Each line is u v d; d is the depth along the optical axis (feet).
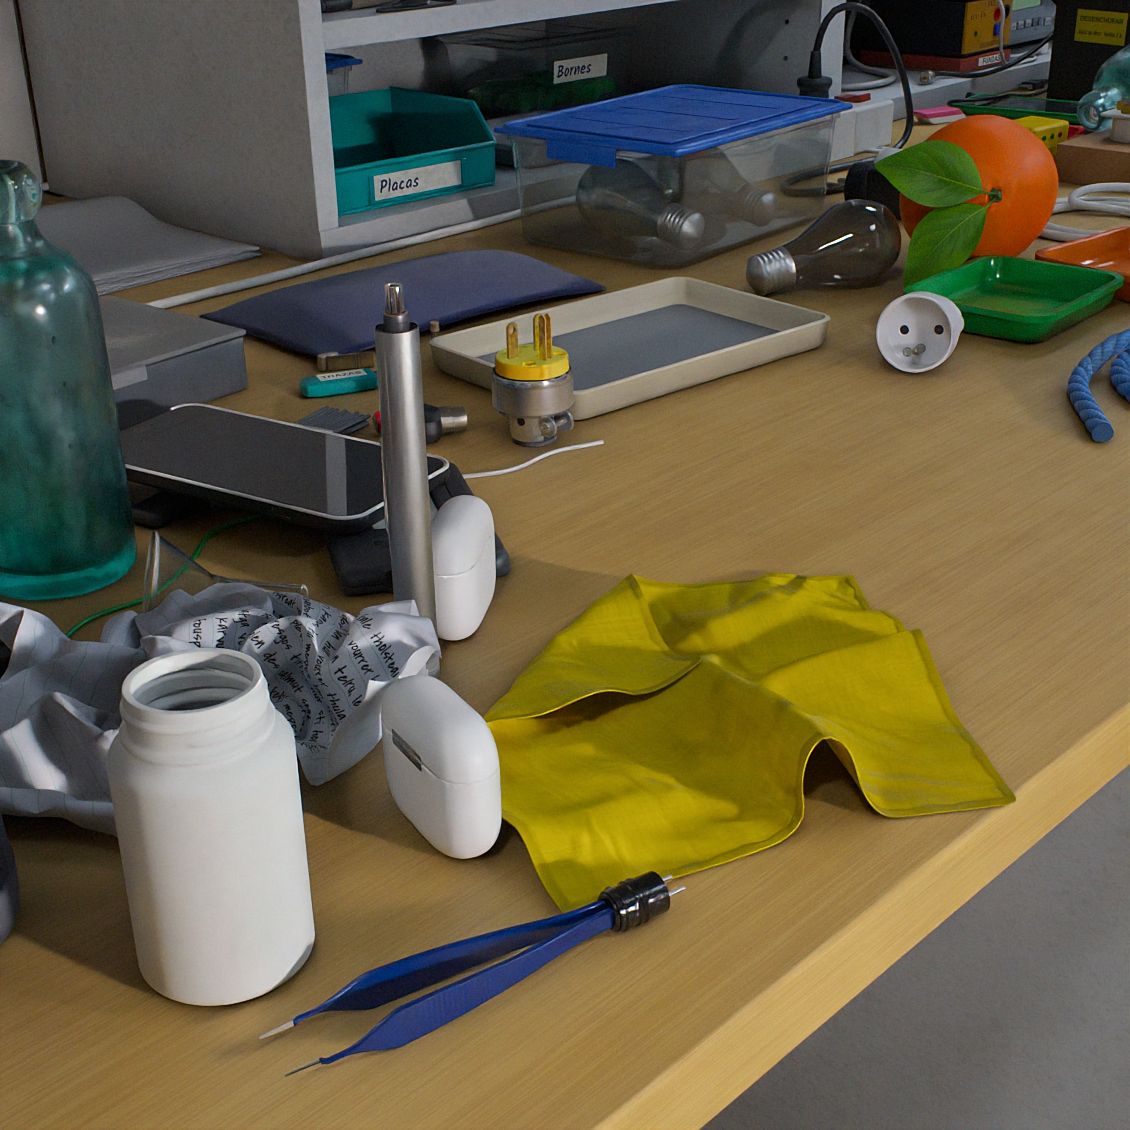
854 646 1.859
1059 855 3.189
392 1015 1.327
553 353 2.583
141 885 1.353
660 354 3.001
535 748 1.759
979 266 3.357
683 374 2.814
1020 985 3.368
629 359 2.977
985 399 2.769
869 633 1.943
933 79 5.381
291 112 3.604
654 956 1.443
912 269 3.368
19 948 1.474
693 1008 1.380
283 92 3.601
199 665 1.392
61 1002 1.405
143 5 3.868
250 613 1.812
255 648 1.780
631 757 1.737
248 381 2.939
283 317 3.157
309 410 2.789
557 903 1.500
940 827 1.616
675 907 1.507
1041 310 3.220
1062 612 2.038
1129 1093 3.260
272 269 3.662
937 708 1.811
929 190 3.322
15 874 1.504
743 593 2.072
